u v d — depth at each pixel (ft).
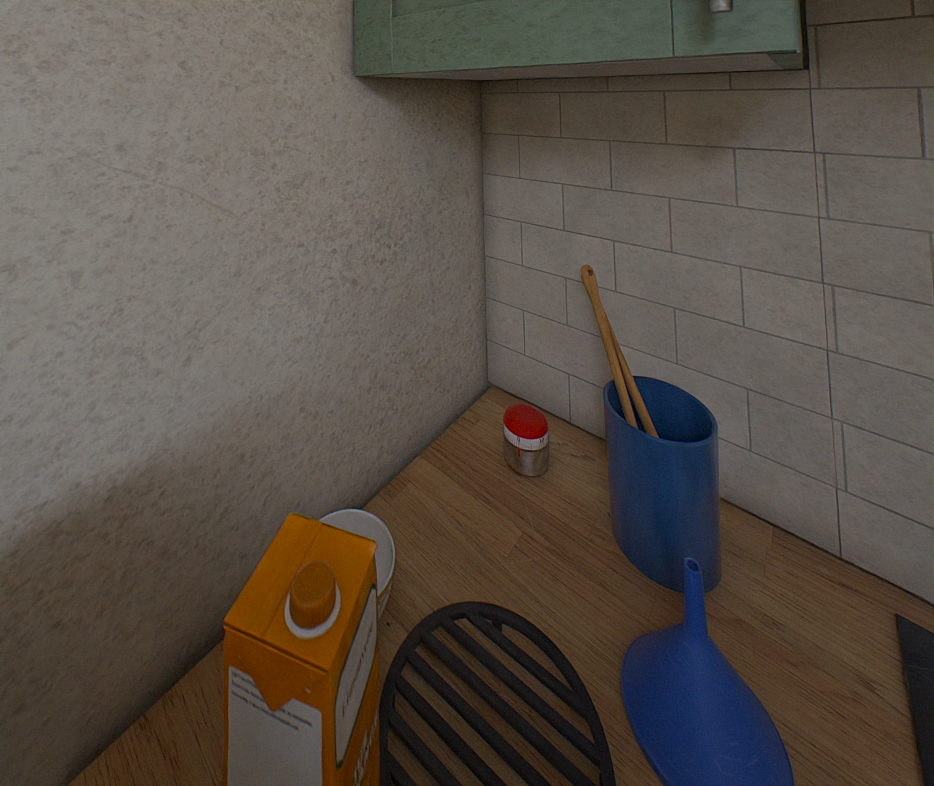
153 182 1.333
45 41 1.159
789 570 1.559
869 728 1.171
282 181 1.658
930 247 1.476
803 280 1.685
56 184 1.162
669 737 1.109
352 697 0.815
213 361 1.439
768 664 1.304
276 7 1.675
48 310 1.138
